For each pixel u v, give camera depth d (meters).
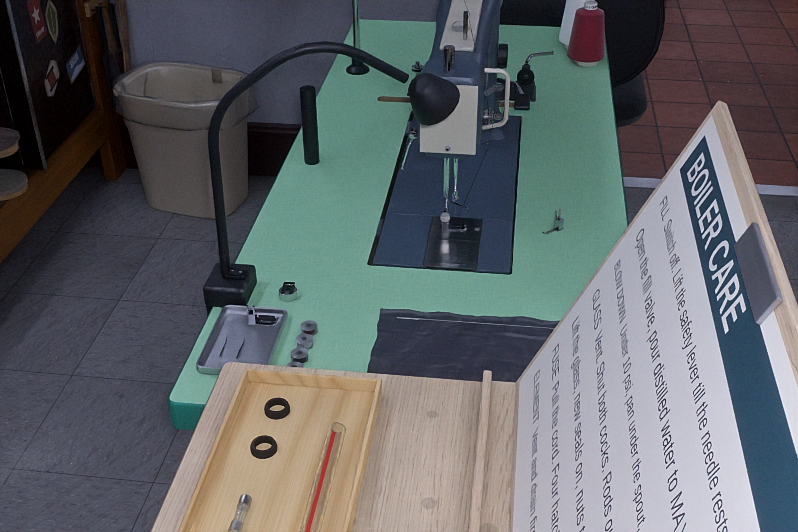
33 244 2.760
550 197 1.419
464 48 1.292
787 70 3.767
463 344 1.130
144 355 2.339
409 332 1.149
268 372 0.912
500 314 1.183
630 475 0.601
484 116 1.287
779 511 0.443
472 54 1.286
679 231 0.694
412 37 1.964
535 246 1.310
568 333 0.825
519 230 1.344
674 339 0.626
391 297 1.215
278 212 1.391
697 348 0.590
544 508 0.709
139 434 2.112
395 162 1.515
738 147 0.669
